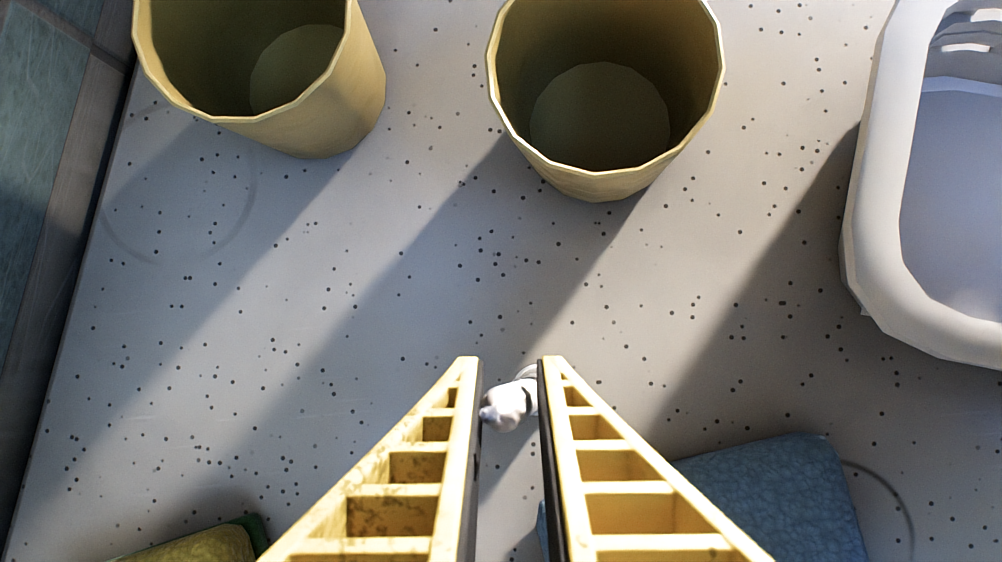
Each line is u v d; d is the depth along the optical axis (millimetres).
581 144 273
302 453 275
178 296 284
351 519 112
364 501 111
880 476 258
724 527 101
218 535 245
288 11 276
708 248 270
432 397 147
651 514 112
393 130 283
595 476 126
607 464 125
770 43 275
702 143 274
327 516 106
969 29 235
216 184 287
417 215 280
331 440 275
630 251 272
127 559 247
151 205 288
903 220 263
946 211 262
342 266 280
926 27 211
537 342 272
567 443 127
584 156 273
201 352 281
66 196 280
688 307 269
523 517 267
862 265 207
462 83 283
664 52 250
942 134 264
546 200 276
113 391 283
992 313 257
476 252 277
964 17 230
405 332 276
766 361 265
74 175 282
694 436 264
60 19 258
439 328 275
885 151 209
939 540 255
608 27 253
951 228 261
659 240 272
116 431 281
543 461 141
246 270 283
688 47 232
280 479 275
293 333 279
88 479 280
